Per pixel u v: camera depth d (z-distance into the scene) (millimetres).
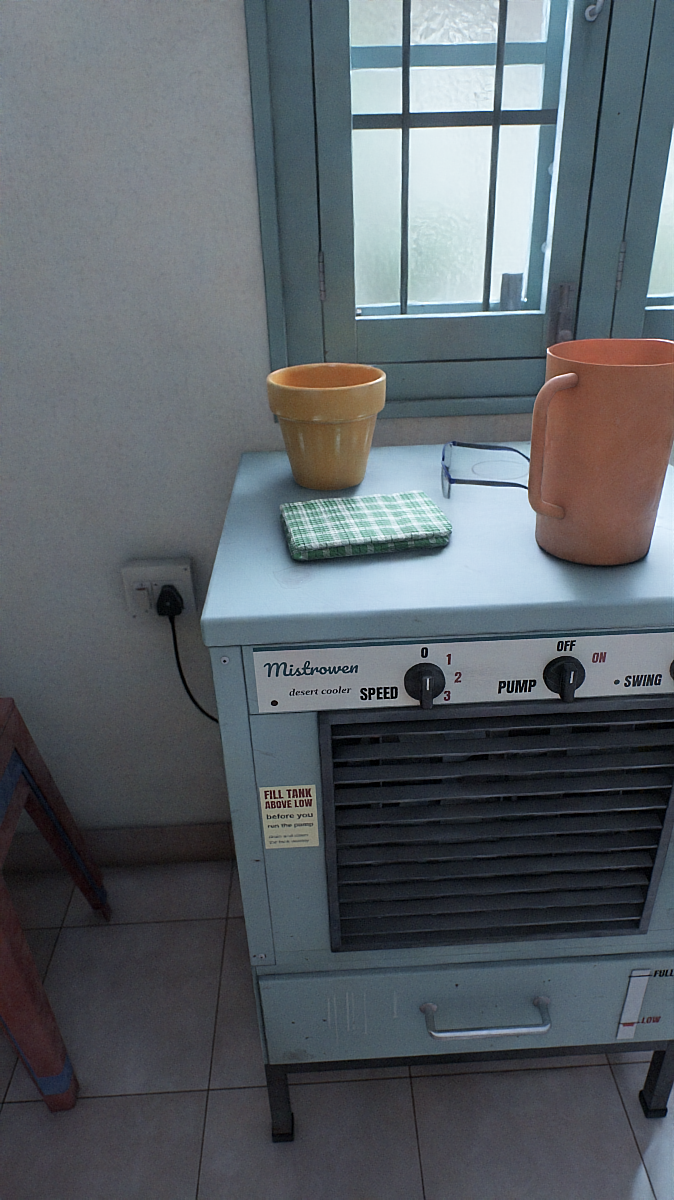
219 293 1029
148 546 1202
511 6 912
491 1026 954
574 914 877
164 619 1267
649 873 844
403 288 1087
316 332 1063
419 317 1062
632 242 1028
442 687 698
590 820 811
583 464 683
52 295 1021
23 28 882
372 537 754
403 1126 1090
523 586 698
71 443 1118
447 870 831
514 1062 1164
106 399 1090
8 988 1007
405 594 690
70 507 1165
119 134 937
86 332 1045
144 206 975
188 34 892
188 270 1014
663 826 803
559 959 909
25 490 1149
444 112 996
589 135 966
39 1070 1070
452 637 684
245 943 1360
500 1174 1034
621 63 929
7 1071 1172
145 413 1102
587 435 669
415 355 1086
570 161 979
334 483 918
